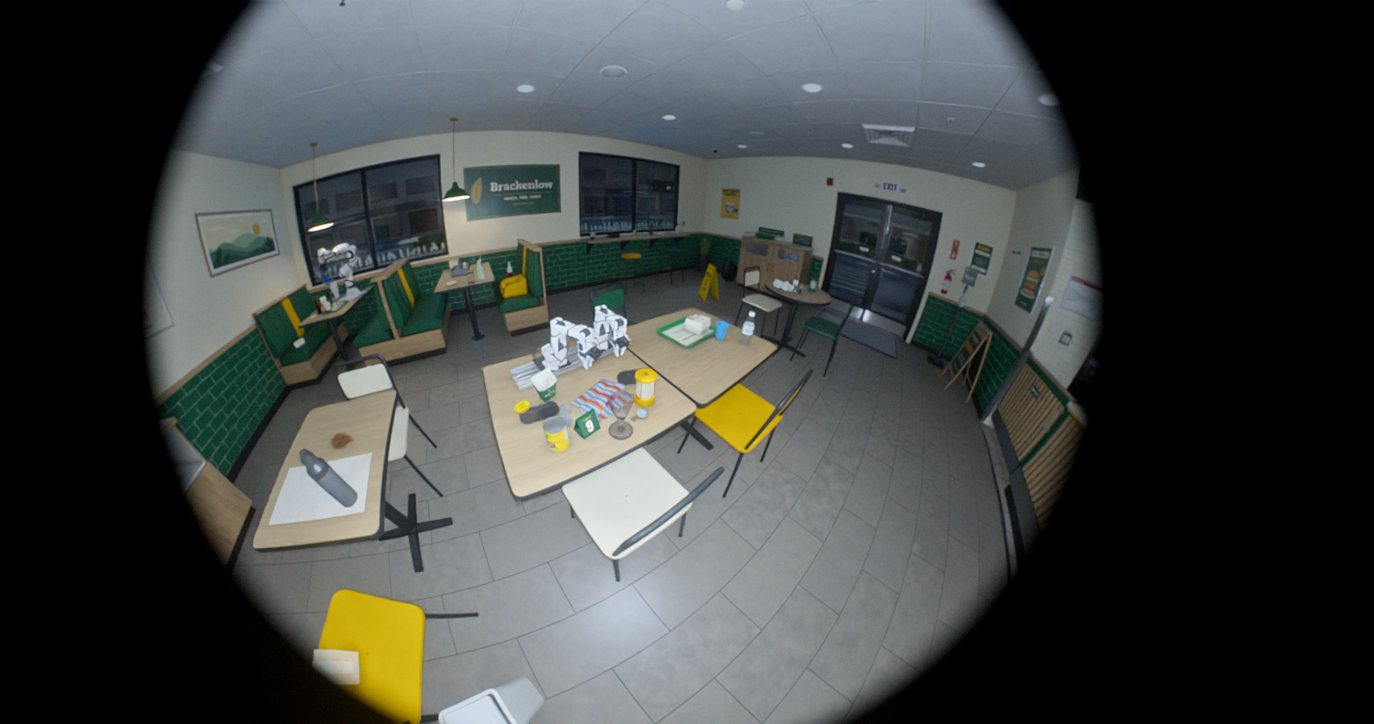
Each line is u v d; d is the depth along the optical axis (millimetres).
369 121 1330
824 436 1387
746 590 592
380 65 714
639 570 764
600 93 1993
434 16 547
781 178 3847
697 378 1103
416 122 1799
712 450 1456
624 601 615
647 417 890
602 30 991
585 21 890
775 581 594
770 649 292
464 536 804
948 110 549
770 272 4039
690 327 1501
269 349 995
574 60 1343
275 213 1126
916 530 467
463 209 2966
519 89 1705
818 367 2199
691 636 432
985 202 989
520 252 3370
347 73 602
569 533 942
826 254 3500
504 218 3354
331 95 688
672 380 1096
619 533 666
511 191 3263
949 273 1660
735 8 645
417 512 836
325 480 282
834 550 628
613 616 544
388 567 475
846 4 360
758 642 339
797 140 2628
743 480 1206
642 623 511
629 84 1796
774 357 2447
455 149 2586
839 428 1417
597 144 3709
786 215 3988
